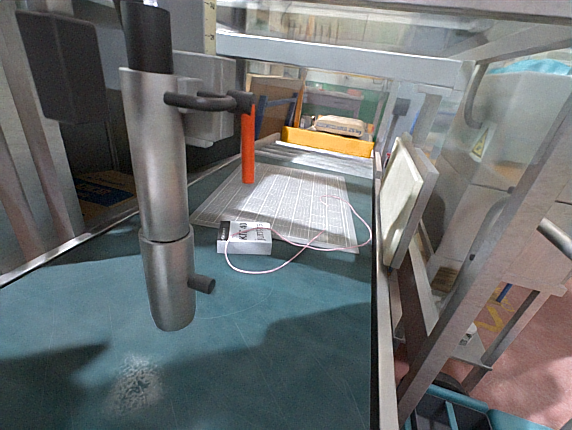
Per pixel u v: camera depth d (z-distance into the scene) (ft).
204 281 0.834
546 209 1.034
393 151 3.075
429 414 3.154
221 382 1.179
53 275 1.591
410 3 0.891
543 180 0.997
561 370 4.250
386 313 1.672
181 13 0.636
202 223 2.293
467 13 0.892
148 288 0.837
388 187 2.754
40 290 1.485
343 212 2.842
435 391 3.014
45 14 0.370
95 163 4.889
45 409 1.012
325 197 3.138
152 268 0.779
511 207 1.104
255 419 1.071
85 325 1.335
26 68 1.449
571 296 6.009
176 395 1.111
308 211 2.756
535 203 1.036
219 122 0.710
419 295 1.876
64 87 0.411
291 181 3.460
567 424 1.075
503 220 1.135
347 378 1.267
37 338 1.247
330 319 1.565
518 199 1.073
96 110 0.462
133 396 1.088
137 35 0.531
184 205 0.742
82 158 4.632
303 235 2.331
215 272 1.792
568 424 1.070
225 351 1.308
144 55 0.547
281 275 1.849
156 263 0.766
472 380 3.469
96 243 1.898
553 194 1.007
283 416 1.093
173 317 0.878
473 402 2.945
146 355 1.242
